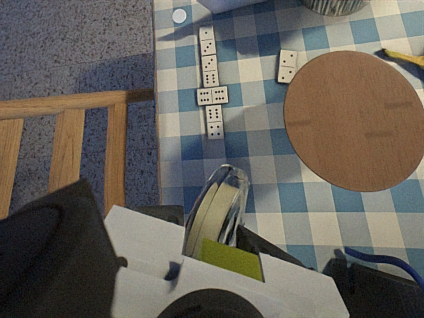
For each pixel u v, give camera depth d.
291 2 0.457
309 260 0.366
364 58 0.234
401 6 0.415
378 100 0.224
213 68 0.452
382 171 0.212
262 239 0.197
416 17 0.406
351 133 0.223
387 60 0.402
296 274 0.154
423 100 0.379
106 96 0.571
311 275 0.157
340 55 0.239
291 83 0.243
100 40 1.402
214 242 0.140
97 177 1.230
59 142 0.470
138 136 1.231
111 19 1.417
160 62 0.487
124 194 0.584
